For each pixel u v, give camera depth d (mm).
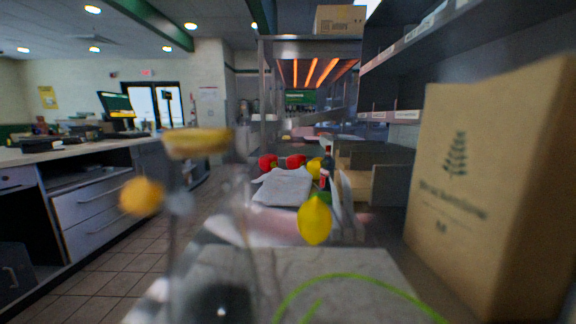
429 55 630
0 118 5531
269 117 1124
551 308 228
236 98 5154
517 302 225
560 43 381
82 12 3132
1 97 5547
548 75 170
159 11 3074
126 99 2173
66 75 5837
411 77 866
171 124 3435
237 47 4712
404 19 845
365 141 1021
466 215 246
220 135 167
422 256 324
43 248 1317
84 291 1314
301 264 313
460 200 254
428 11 759
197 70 4253
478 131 230
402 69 818
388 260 322
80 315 1156
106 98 1939
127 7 2488
